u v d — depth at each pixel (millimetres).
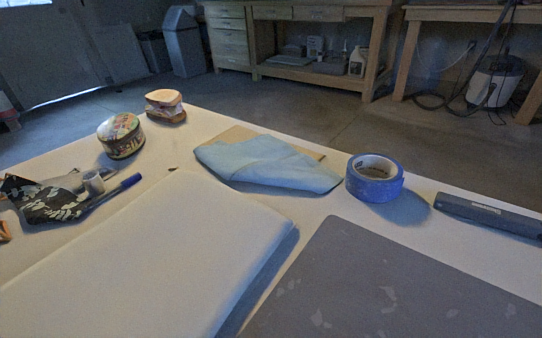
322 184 517
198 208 466
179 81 3614
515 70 2090
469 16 1965
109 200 532
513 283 348
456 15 2006
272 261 394
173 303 330
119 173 608
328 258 390
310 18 2563
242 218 438
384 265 376
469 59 2539
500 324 306
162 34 3752
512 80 2113
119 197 538
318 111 2560
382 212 463
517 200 1459
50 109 3027
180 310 323
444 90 2797
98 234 431
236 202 472
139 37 3693
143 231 424
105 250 400
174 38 3387
